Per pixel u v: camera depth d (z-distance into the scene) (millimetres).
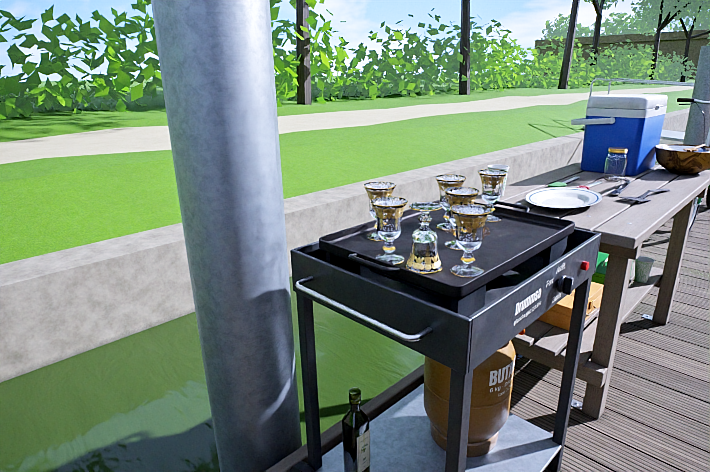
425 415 1511
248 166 1132
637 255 1376
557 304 1760
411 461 1329
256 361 1294
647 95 2070
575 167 2245
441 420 1308
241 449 1382
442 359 832
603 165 2089
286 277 1338
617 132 2011
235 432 1362
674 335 2140
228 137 1089
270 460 1414
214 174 1113
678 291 2578
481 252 1039
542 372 1899
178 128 1103
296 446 1492
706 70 5300
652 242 3342
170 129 1148
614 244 1295
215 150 1094
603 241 1314
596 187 1832
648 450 1483
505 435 1417
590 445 1513
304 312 1138
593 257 1170
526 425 1456
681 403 1693
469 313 893
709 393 1741
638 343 2085
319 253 1165
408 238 1140
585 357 1582
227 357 1278
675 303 2441
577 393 1766
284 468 1353
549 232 1162
